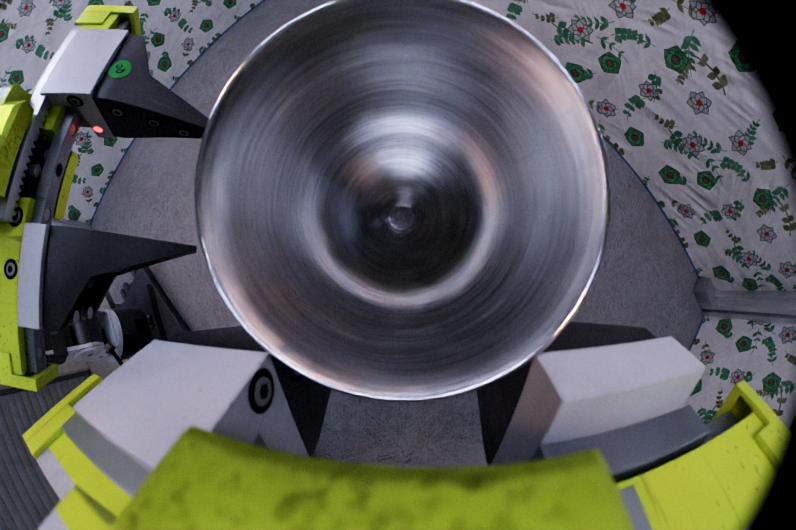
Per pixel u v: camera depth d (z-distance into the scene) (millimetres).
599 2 91
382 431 349
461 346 53
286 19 380
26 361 50
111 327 304
